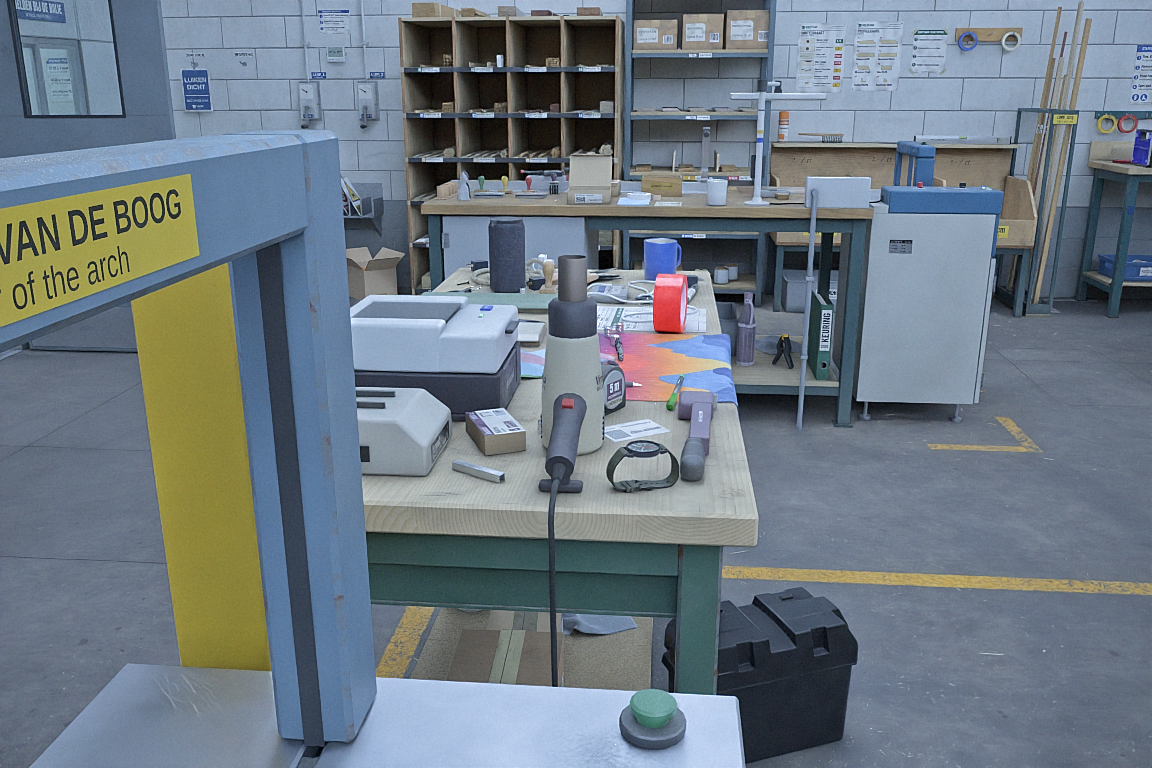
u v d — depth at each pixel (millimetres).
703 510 1097
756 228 3885
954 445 3860
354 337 1362
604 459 1247
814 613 2079
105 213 459
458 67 5785
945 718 2195
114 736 874
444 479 1185
